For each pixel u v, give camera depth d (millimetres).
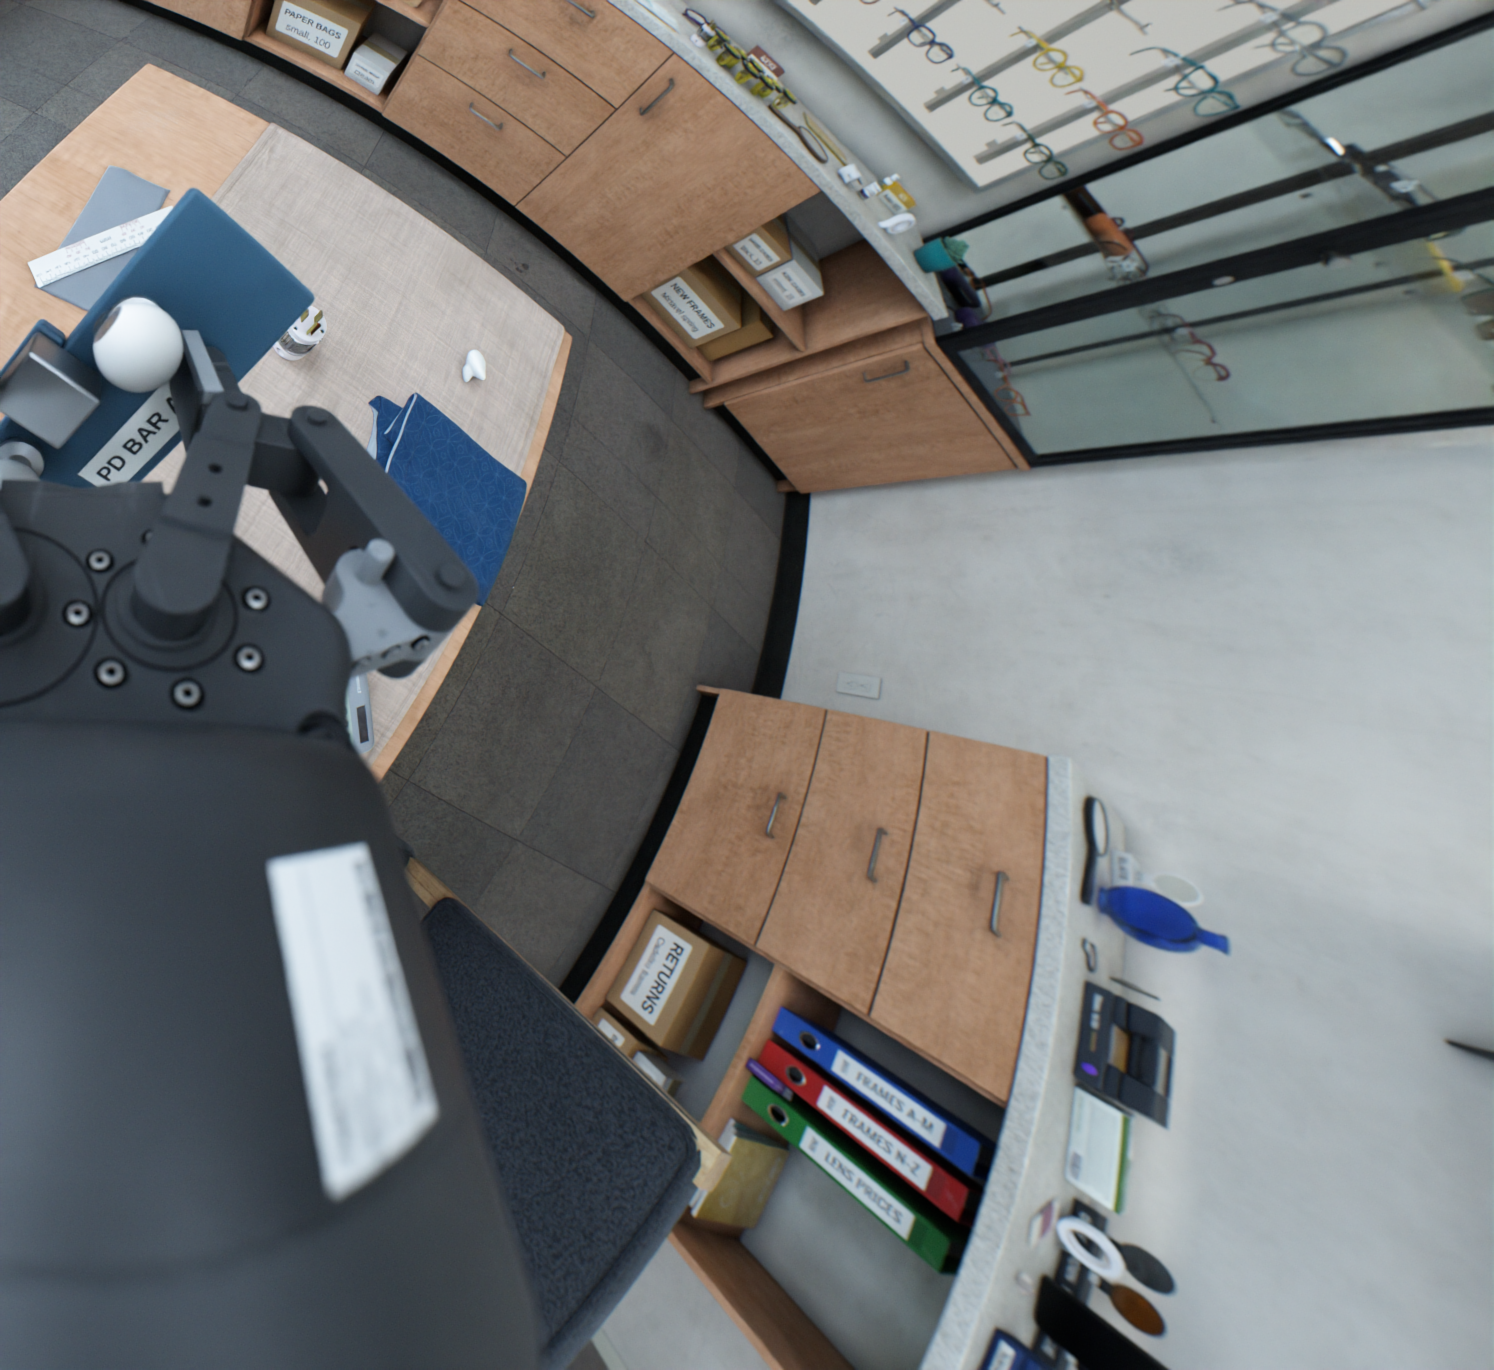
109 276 473
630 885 614
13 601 60
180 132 532
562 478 1075
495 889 715
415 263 469
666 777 728
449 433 399
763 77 492
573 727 844
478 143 1199
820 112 519
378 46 1339
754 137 554
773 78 494
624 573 964
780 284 705
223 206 495
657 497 1021
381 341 443
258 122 535
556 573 994
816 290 620
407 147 1447
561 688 888
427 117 1262
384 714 335
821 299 665
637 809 714
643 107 740
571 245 1182
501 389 421
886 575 509
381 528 78
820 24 406
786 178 537
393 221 483
